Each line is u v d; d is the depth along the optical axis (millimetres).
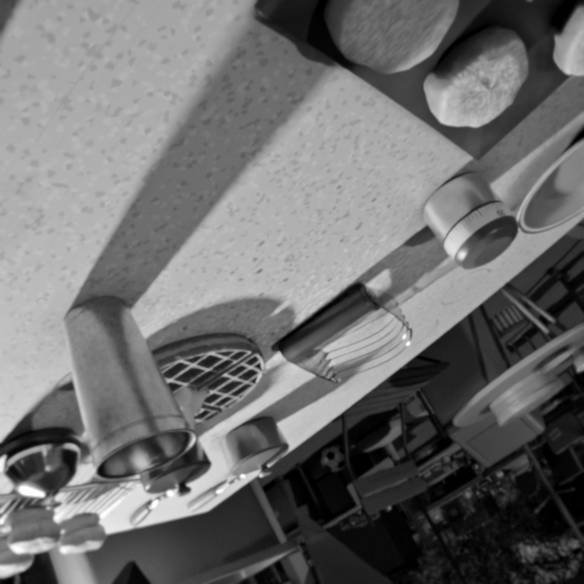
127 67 263
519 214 563
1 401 447
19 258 330
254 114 327
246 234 419
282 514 4778
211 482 936
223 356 522
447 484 7253
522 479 6190
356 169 415
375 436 4956
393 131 398
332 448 4634
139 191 335
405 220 509
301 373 701
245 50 287
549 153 531
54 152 282
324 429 4249
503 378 1662
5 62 229
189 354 494
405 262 580
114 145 298
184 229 382
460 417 1836
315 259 493
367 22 263
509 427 2532
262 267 465
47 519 620
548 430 4389
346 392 852
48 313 386
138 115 290
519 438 2549
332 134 372
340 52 304
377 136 395
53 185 300
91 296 393
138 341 391
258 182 378
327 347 670
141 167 320
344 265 526
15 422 485
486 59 323
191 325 489
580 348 1912
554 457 5953
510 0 324
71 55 243
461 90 337
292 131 353
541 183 536
